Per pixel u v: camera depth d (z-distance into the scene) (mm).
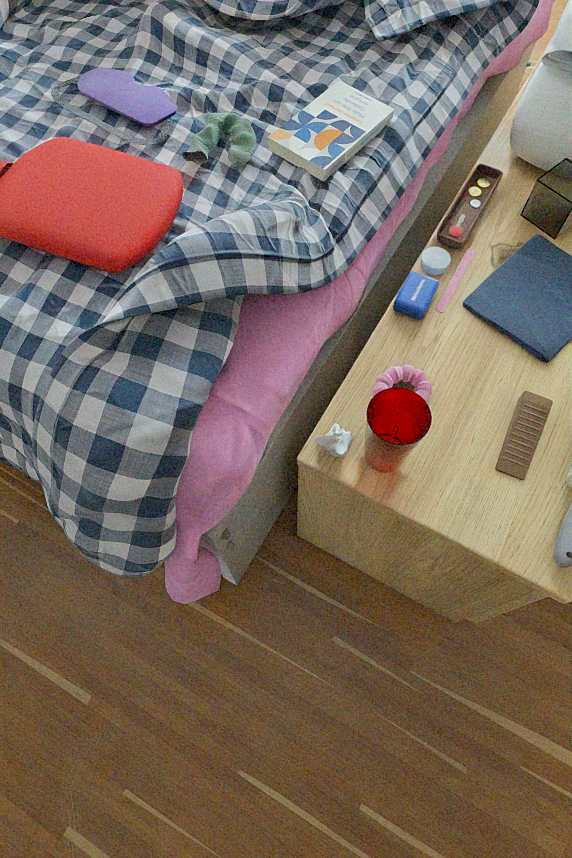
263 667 1080
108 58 964
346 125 847
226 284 649
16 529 1201
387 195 852
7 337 715
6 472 1257
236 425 714
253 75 931
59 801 988
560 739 1023
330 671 1076
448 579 901
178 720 1041
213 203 817
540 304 882
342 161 832
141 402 613
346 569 1159
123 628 1112
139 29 961
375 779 999
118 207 753
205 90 912
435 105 928
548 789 990
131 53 960
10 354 714
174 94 911
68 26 991
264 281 680
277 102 909
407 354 852
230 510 809
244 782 998
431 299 871
